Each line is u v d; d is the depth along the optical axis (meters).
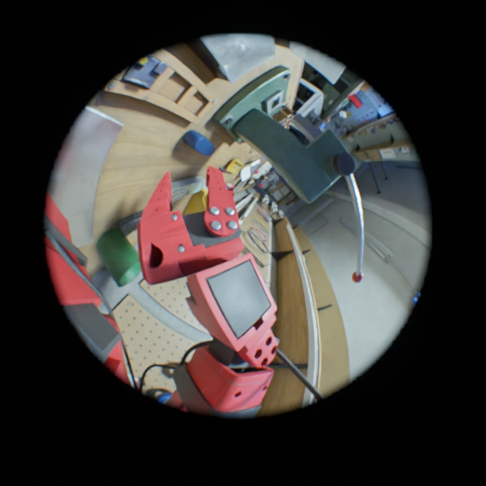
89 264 0.061
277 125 0.123
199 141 0.115
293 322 0.306
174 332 0.142
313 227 2.455
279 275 0.655
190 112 0.076
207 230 0.062
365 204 1.087
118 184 0.077
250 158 0.457
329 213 2.205
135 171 0.091
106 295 0.081
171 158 0.134
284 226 1.192
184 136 0.111
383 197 0.735
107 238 0.090
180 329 0.163
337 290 0.893
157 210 0.058
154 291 0.182
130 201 0.118
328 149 0.113
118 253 0.097
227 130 0.147
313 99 0.304
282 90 0.083
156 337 0.104
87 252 0.055
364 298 0.462
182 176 0.203
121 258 0.098
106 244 0.085
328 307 0.546
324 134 0.102
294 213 4.056
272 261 0.755
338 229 1.630
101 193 0.056
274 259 0.800
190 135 0.107
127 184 0.092
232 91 0.075
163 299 0.185
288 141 0.132
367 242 0.833
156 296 0.177
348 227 1.364
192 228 0.059
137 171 0.095
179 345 0.121
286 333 0.277
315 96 0.269
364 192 1.307
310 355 0.117
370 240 0.791
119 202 0.096
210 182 0.086
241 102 0.092
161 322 0.143
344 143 0.920
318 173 0.139
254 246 0.680
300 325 0.270
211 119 0.116
